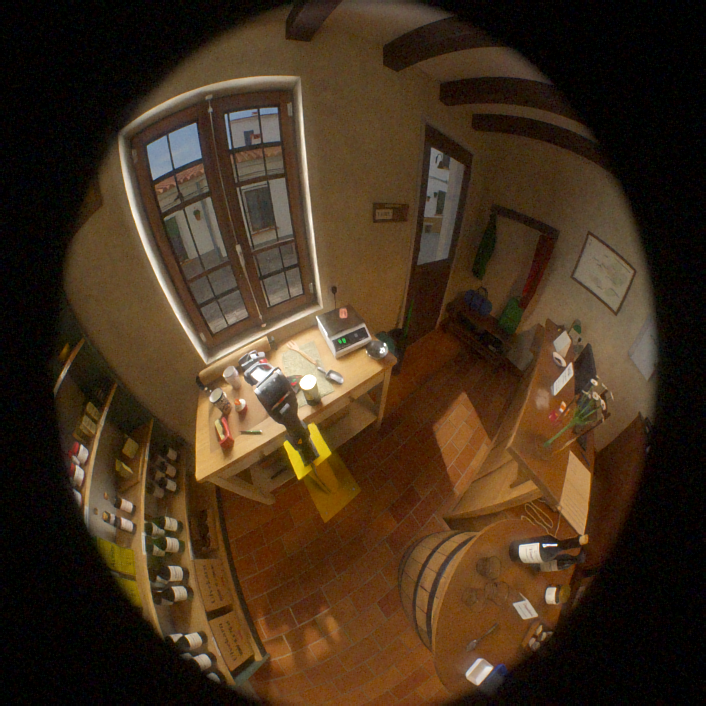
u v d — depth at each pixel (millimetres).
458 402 1759
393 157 860
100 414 320
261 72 290
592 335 921
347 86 489
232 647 301
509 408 1486
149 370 636
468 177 1280
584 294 915
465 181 1291
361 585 824
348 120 614
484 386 1874
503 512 524
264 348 1002
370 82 507
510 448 442
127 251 347
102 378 378
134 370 565
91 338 307
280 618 629
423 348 2339
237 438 693
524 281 1523
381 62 432
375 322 1659
